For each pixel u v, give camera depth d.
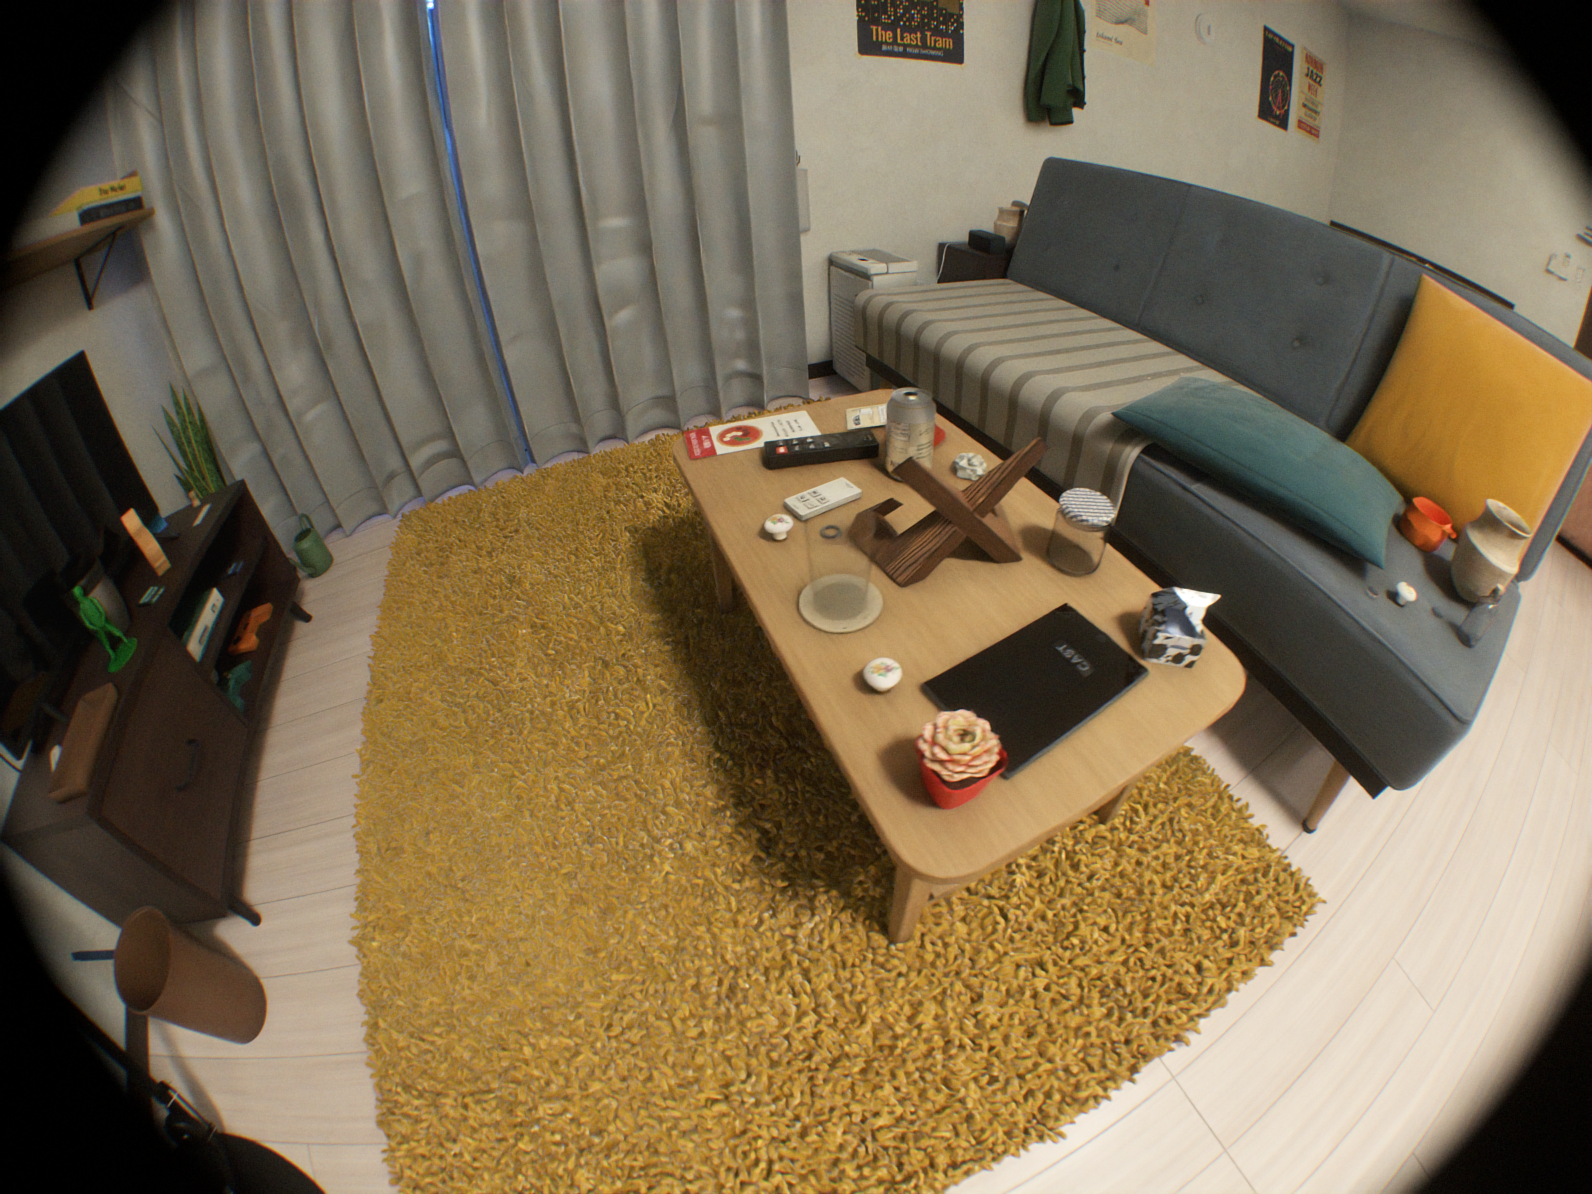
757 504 0.804
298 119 0.829
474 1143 0.435
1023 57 1.558
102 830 0.353
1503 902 0.485
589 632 1.161
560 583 1.265
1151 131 1.914
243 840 0.734
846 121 1.544
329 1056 0.485
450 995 0.605
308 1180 0.309
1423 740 0.490
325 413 1.303
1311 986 0.533
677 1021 0.600
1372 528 0.607
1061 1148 0.454
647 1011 0.623
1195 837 0.743
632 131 1.225
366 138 0.941
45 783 0.335
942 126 1.655
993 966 0.645
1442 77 1.359
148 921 0.408
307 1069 0.456
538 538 1.373
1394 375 0.744
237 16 0.534
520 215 1.266
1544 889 0.452
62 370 0.473
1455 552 0.570
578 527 1.404
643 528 1.389
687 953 0.690
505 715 0.973
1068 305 1.512
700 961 0.671
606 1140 0.471
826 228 1.757
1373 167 2.181
